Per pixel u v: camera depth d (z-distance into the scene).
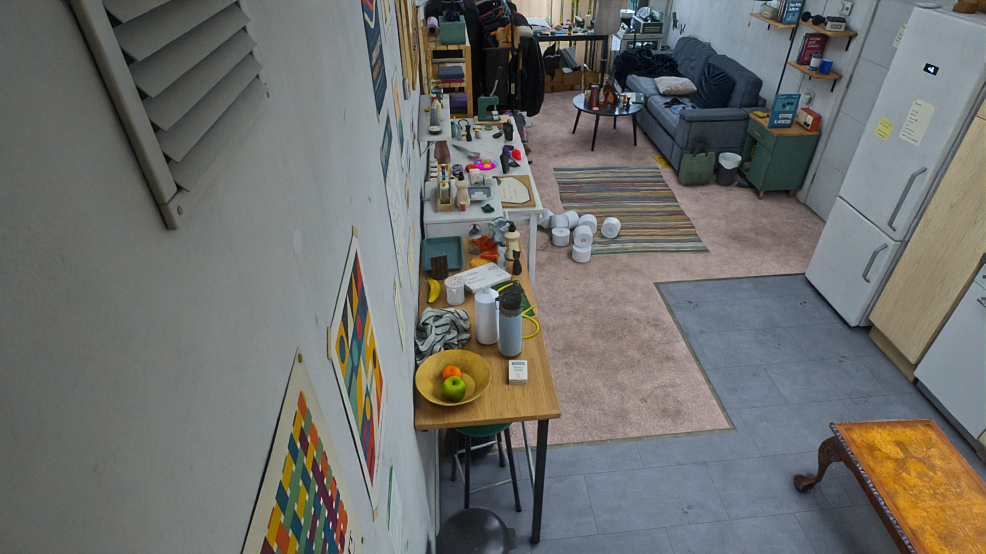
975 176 2.499
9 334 0.207
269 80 0.534
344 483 0.728
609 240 4.197
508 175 3.392
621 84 6.337
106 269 0.268
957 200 2.600
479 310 1.879
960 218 2.591
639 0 7.182
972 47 2.431
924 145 2.725
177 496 0.319
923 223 2.804
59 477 0.228
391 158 1.541
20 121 0.219
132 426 0.281
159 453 0.304
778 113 4.345
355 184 0.965
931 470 2.063
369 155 1.147
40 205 0.227
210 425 0.367
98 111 0.269
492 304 1.859
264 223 0.496
